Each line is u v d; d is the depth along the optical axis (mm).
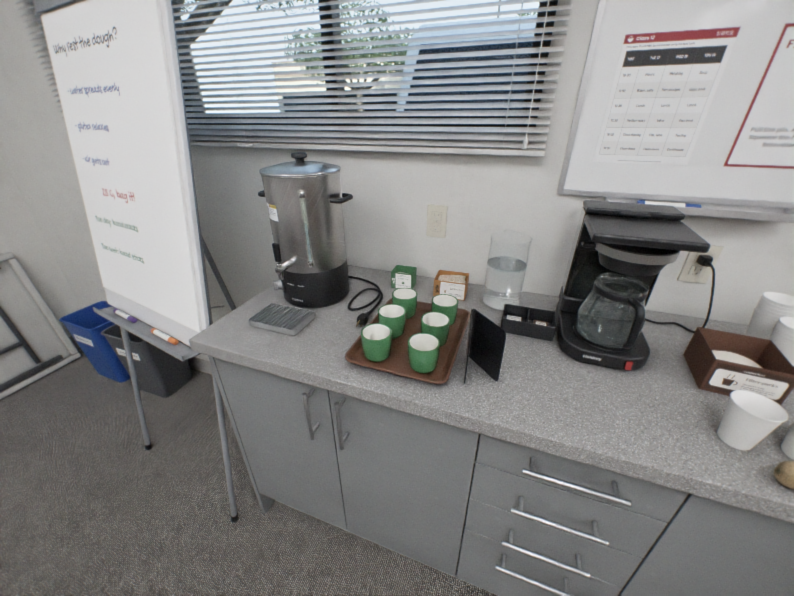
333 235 1000
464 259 1212
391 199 1207
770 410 608
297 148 1200
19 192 2009
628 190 937
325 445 1005
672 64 794
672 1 750
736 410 602
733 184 853
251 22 1061
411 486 945
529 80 881
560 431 660
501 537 905
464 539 971
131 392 2027
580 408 710
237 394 1051
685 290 1009
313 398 920
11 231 2005
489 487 830
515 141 990
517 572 953
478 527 921
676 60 788
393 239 1277
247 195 1426
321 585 1194
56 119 1624
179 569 1239
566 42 852
